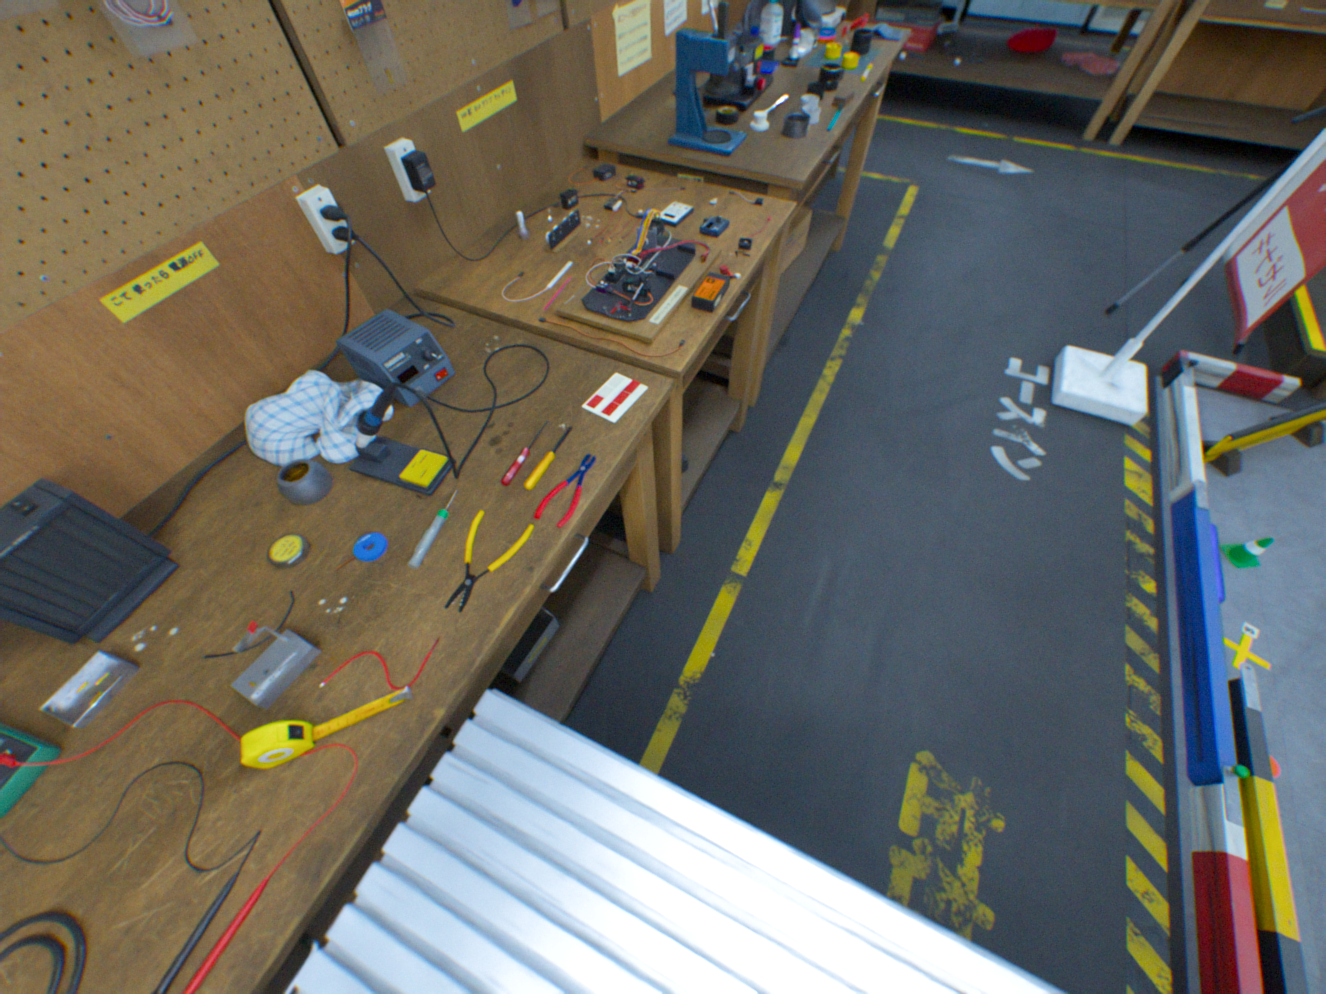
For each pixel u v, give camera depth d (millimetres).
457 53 981
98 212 633
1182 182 2854
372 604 681
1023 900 1102
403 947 399
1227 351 2071
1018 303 2263
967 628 1440
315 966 393
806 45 1754
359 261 954
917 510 1663
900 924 403
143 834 539
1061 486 1709
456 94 1010
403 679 626
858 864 1141
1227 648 1400
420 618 669
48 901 508
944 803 1204
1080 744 1271
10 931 491
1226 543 1581
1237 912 1017
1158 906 1093
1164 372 1987
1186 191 2797
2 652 651
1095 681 1355
